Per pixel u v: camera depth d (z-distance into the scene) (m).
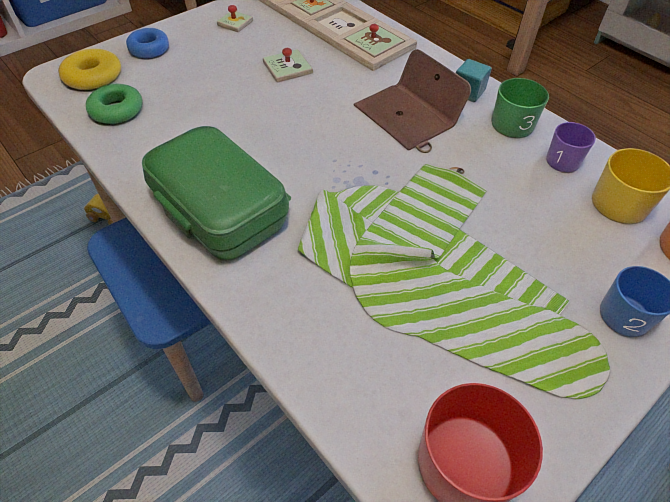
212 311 0.545
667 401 1.036
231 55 0.834
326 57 0.835
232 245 0.556
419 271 0.575
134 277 0.846
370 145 0.708
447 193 0.652
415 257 0.562
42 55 1.741
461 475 0.446
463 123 0.740
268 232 0.590
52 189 1.361
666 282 0.520
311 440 0.467
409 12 1.954
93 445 0.965
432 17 1.935
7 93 1.613
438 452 0.458
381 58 0.813
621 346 0.528
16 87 1.632
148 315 0.804
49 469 0.938
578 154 0.652
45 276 1.193
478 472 0.448
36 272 1.199
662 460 0.966
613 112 1.606
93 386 1.035
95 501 0.907
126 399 1.020
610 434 0.473
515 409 0.428
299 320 0.540
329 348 0.521
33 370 1.054
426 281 0.568
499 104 0.701
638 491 0.932
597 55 1.798
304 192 0.652
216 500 0.912
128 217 0.632
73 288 1.175
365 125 0.733
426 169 0.677
